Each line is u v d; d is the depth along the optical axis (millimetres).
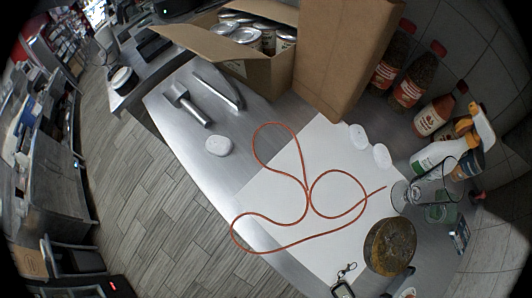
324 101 331
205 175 323
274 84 332
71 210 707
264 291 930
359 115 366
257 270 992
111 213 1116
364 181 308
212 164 331
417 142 337
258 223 288
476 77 164
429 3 158
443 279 192
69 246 588
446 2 116
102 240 1002
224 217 293
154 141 1382
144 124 560
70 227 673
